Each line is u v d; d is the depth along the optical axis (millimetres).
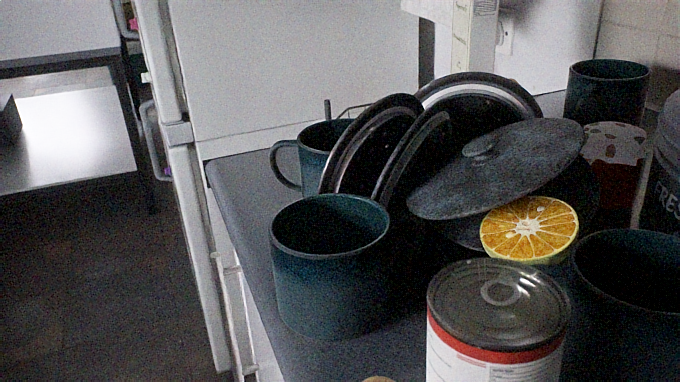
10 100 2779
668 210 485
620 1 837
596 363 366
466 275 326
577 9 929
